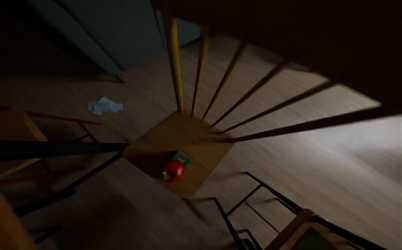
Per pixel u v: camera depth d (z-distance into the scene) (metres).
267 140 0.884
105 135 0.841
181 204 0.705
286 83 1.108
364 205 0.749
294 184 0.777
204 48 0.148
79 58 1.101
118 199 0.700
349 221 0.713
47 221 0.646
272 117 0.962
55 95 0.945
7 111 0.413
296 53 0.106
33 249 0.105
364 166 0.844
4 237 0.101
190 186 0.352
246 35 0.116
